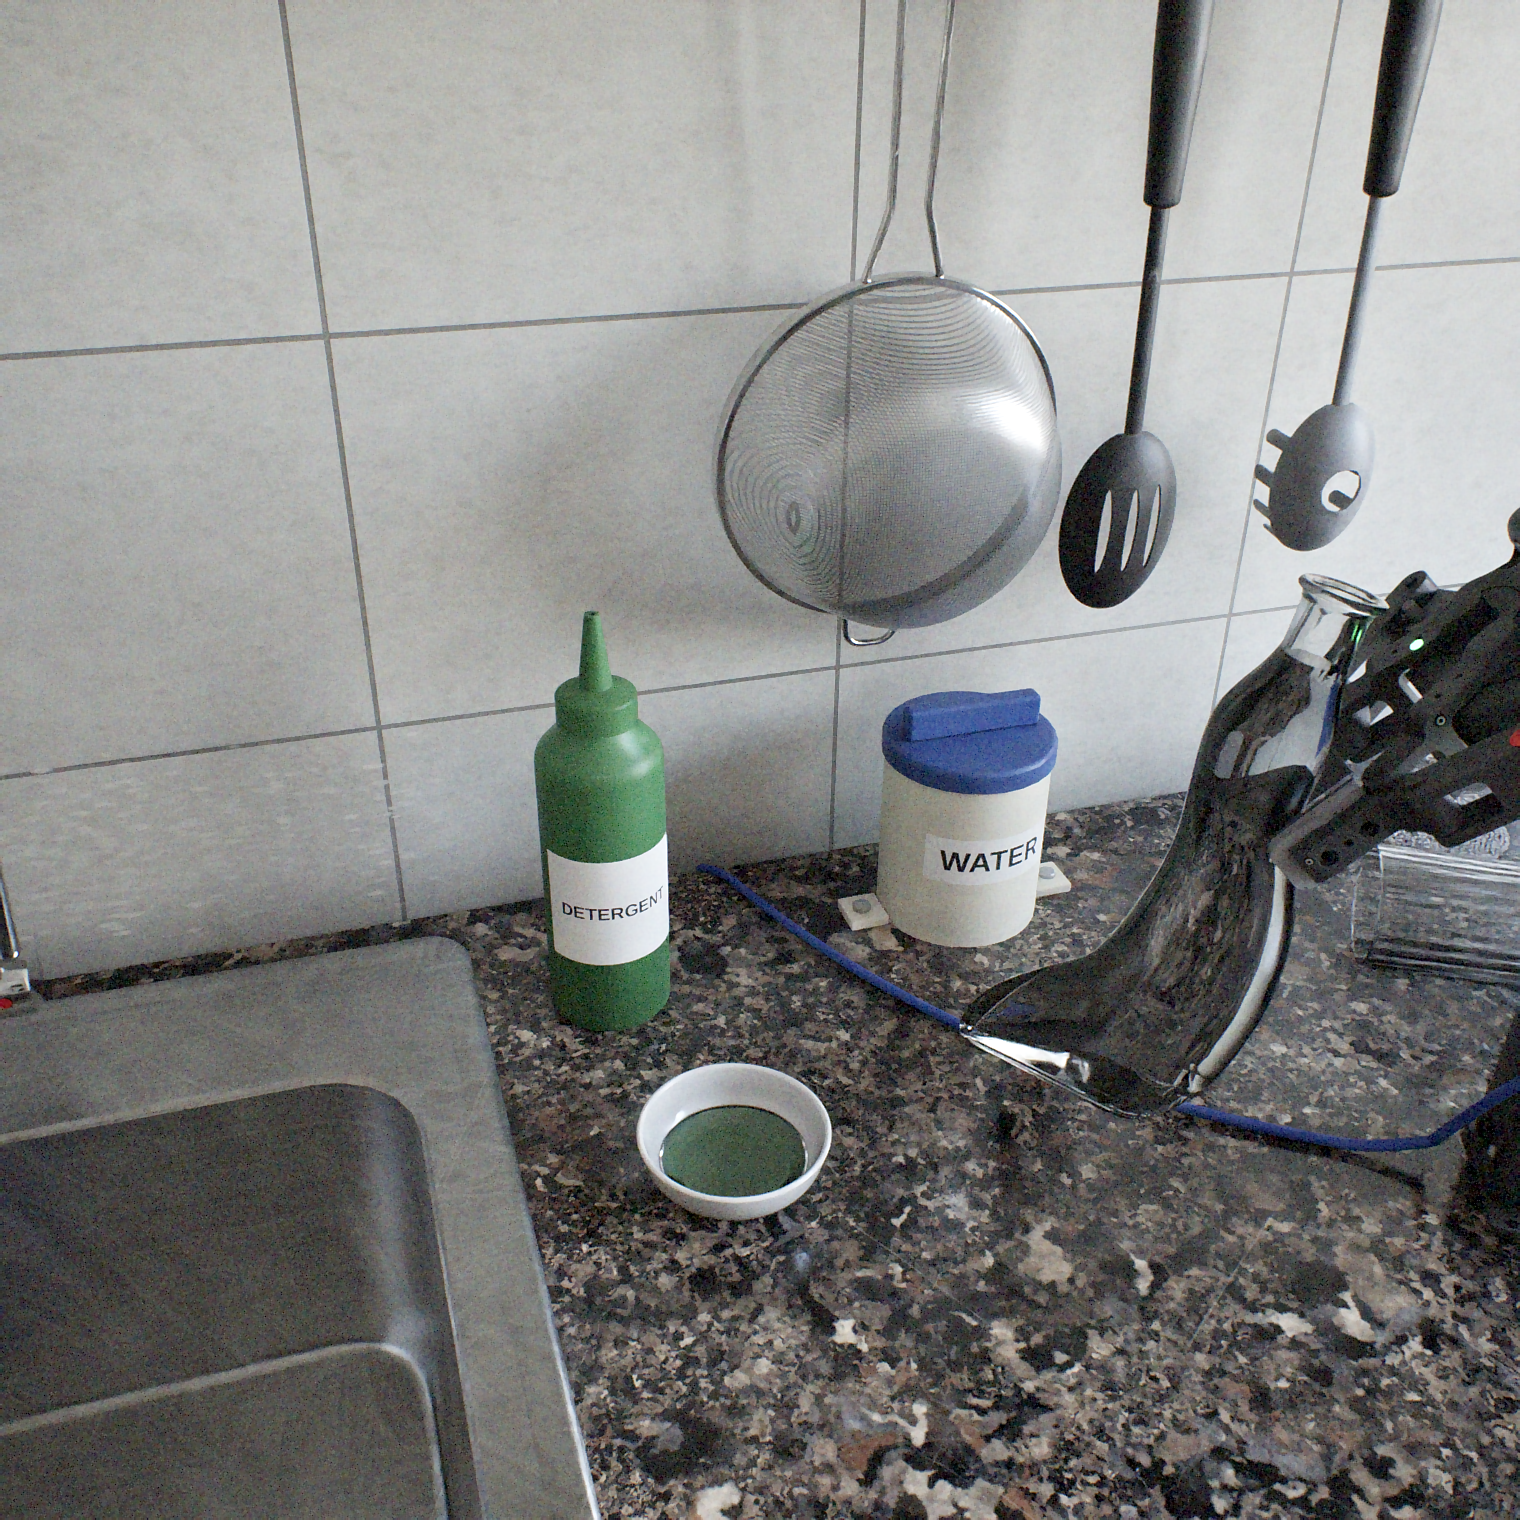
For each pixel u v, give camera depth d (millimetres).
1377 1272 636
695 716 835
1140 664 912
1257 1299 623
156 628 721
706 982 796
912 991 792
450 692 784
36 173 616
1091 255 773
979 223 747
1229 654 929
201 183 636
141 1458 742
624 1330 606
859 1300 620
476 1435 562
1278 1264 639
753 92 685
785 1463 556
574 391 727
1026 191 746
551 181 677
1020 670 887
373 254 670
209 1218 741
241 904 807
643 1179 676
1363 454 793
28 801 744
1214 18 732
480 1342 597
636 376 732
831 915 849
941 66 655
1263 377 840
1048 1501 544
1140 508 770
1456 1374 593
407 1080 726
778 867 889
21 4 587
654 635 803
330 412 697
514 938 827
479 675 784
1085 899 865
